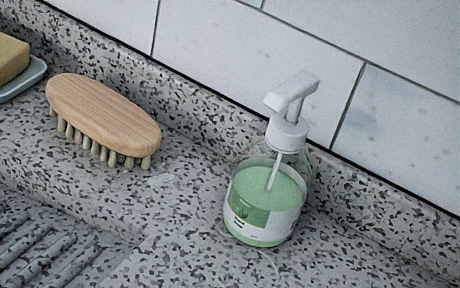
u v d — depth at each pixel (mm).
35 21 725
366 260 620
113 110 647
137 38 682
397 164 600
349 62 576
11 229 611
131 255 569
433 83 548
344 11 556
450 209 596
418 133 576
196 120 679
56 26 713
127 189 626
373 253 628
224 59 640
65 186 616
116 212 602
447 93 546
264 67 621
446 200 594
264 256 598
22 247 590
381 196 611
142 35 676
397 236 623
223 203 637
